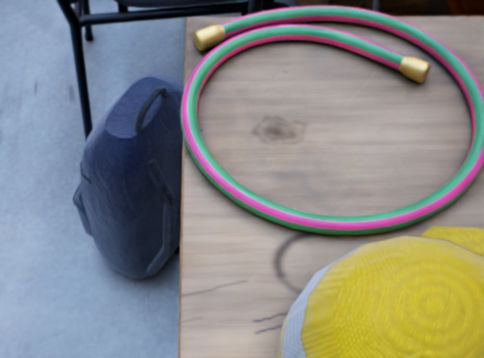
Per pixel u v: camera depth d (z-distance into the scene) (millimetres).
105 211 1043
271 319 489
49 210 1381
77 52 1151
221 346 476
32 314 1243
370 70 646
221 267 514
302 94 624
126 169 961
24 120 1524
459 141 595
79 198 1169
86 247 1331
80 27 1110
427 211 532
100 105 1557
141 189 1008
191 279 507
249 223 538
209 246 524
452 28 685
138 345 1213
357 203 553
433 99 625
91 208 1061
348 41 648
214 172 548
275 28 653
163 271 1304
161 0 1111
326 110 613
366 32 678
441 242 438
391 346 378
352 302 402
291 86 630
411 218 528
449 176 572
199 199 551
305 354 412
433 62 655
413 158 582
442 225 542
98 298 1266
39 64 1631
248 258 519
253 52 656
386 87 633
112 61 1644
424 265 408
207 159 555
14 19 1726
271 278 509
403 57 629
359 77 640
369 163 578
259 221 540
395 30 666
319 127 601
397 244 434
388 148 588
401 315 386
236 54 654
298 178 566
